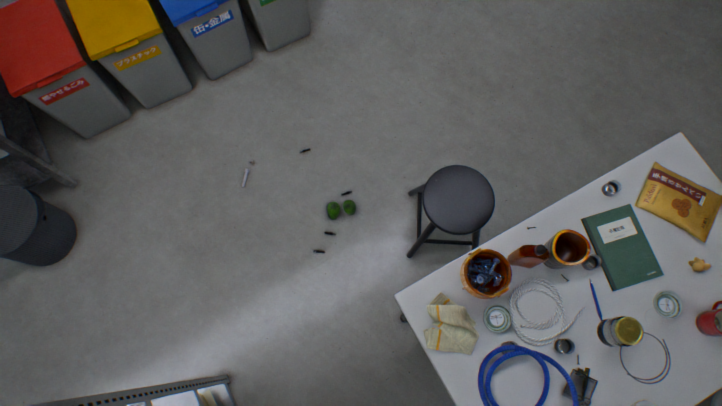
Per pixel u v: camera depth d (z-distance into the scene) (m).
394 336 2.416
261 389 2.345
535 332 1.706
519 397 1.648
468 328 1.668
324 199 2.604
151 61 2.394
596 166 2.666
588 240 1.796
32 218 2.209
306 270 2.501
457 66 2.826
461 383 1.659
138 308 2.443
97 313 2.435
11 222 2.208
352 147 2.685
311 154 2.672
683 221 1.790
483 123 2.730
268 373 2.365
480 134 2.712
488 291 1.616
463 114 2.744
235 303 2.453
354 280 2.489
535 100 2.771
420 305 1.728
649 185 1.841
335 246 2.536
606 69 2.828
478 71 2.818
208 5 2.251
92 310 2.439
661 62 2.843
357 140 2.697
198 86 2.779
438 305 1.697
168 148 2.675
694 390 1.659
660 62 2.843
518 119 2.738
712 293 1.748
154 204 2.589
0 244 2.179
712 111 2.761
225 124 2.716
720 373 1.674
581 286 1.751
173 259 2.511
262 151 2.675
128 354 2.383
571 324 1.701
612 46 2.870
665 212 1.802
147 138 2.690
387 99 2.766
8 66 2.150
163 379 2.354
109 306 2.445
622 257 1.771
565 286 1.750
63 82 2.227
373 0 2.943
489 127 2.724
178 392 1.683
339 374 2.366
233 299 2.458
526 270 1.765
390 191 2.618
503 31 2.892
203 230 2.553
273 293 2.468
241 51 2.689
